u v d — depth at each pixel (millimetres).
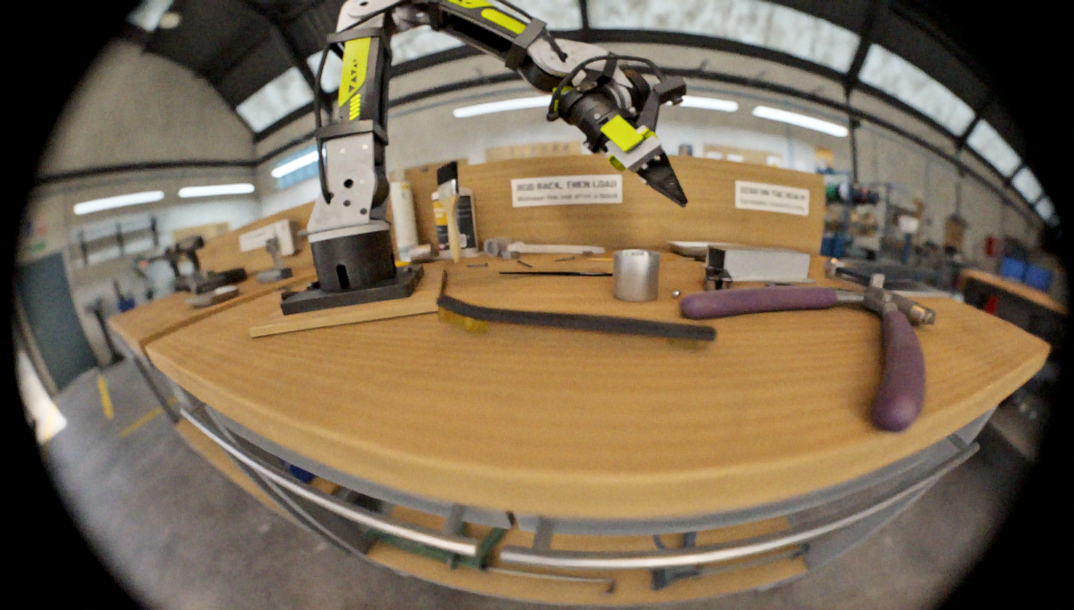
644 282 233
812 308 192
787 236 540
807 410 85
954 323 110
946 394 54
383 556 433
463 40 236
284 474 141
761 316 189
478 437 96
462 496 91
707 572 346
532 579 410
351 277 253
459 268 460
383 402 116
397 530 117
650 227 593
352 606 343
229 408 116
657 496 76
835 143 2508
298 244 727
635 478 74
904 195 2397
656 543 435
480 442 93
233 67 1971
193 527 342
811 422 78
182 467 581
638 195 570
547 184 588
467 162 3568
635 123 261
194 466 624
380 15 159
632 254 259
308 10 1614
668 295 255
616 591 363
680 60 2559
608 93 271
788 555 317
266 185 4077
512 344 173
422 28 2441
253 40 1666
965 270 372
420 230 669
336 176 222
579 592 371
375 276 270
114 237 1287
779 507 129
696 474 71
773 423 84
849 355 115
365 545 441
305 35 2016
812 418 80
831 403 84
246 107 2937
